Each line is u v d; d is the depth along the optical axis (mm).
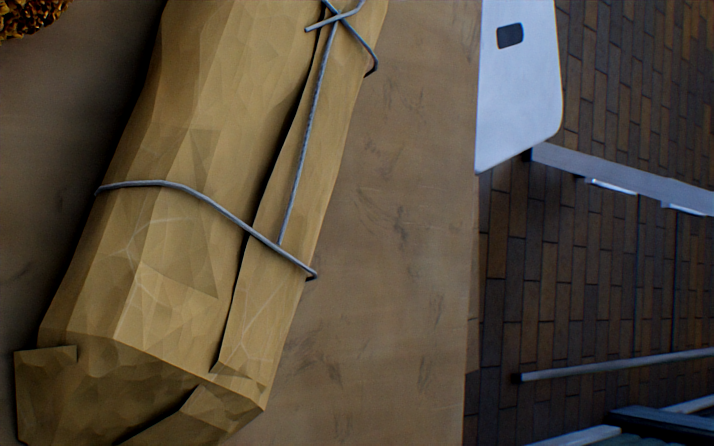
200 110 370
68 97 395
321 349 539
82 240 380
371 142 577
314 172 407
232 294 363
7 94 371
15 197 375
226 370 362
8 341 373
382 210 588
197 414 367
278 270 388
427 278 633
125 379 343
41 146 384
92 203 406
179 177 360
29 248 380
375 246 582
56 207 391
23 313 378
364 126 571
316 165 408
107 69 411
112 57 414
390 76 593
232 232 367
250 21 385
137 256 350
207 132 365
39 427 371
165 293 349
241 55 380
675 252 2518
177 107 375
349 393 561
